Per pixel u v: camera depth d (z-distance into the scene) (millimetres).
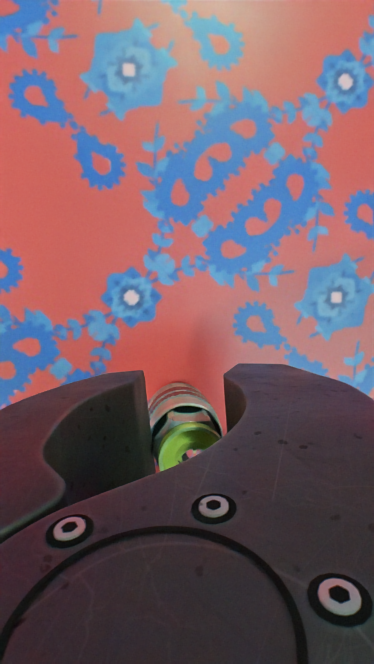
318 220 171
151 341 170
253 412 73
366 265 176
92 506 51
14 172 157
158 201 164
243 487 52
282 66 163
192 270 168
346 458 57
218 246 168
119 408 102
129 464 107
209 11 158
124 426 104
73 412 83
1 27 152
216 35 159
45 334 165
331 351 178
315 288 174
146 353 170
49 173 159
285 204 169
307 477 53
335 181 170
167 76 159
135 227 164
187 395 151
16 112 155
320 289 175
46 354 166
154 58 158
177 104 161
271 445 61
